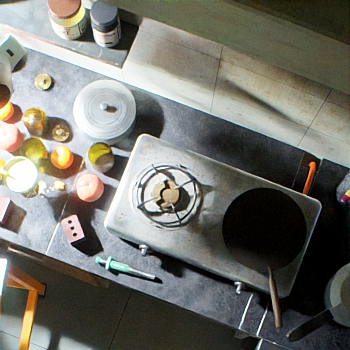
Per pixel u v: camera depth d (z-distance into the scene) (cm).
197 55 165.9
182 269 196.9
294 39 45.7
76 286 280.5
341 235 198.1
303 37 45.0
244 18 45.5
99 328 279.8
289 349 196.2
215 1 44.7
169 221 188.4
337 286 183.8
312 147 195.6
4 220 194.5
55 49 194.6
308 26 44.0
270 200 184.8
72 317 279.8
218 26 47.9
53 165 198.0
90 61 194.2
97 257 194.8
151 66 182.4
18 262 280.7
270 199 184.8
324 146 191.5
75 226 192.1
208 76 175.4
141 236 188.0
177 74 181.4
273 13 44.0
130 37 161.0
